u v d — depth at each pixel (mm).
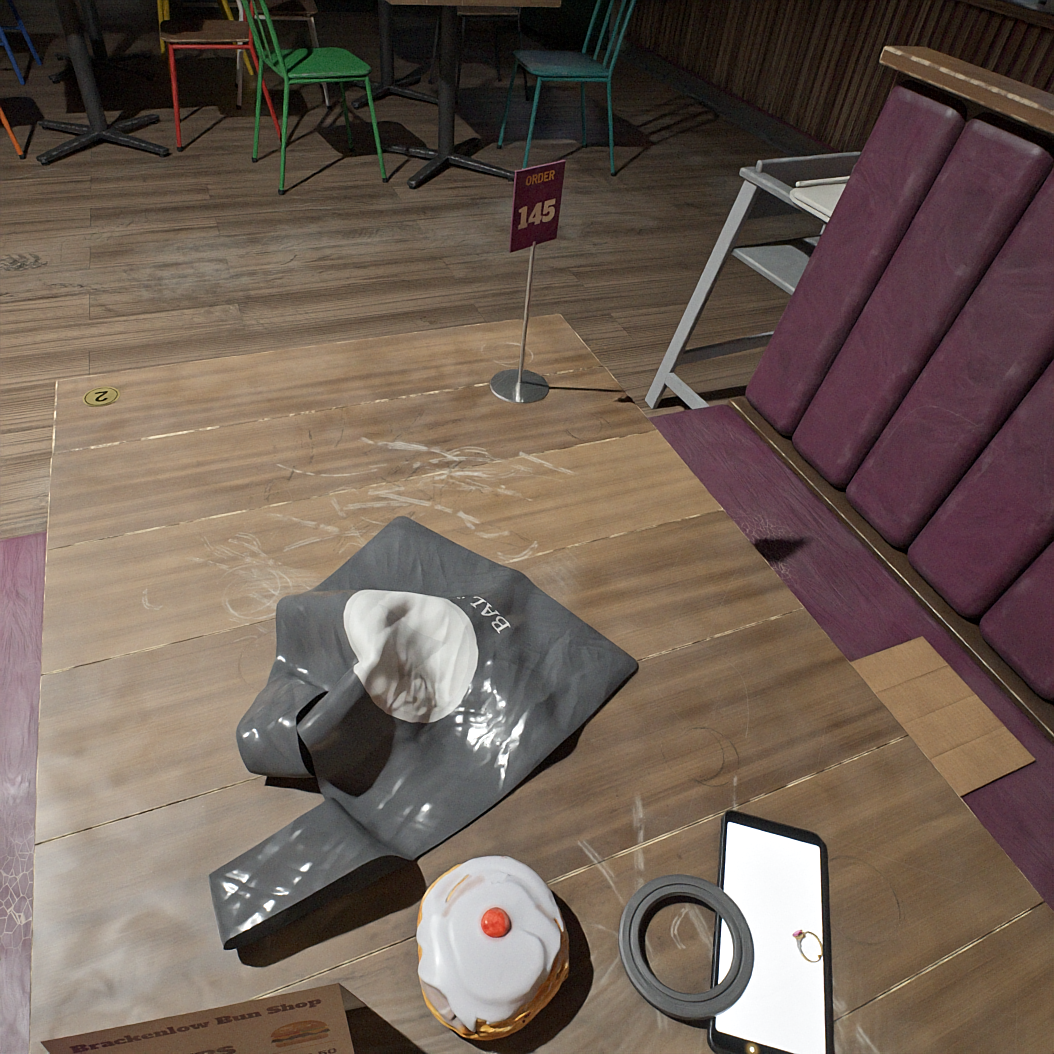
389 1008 450
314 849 470
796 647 680
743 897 507
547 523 767
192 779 541
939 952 500
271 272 2633
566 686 619
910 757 608
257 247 2761
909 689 1008
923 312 1115
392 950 473
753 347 2225
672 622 688
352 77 2995
